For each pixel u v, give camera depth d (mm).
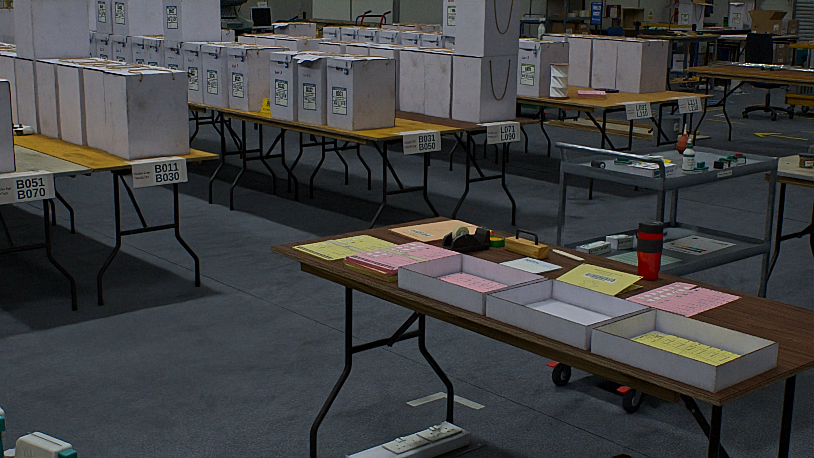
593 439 3998
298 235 7036
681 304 3020
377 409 4243
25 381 4476
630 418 4193
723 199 8393
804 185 5089
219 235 7004
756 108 13312
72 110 5897
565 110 12944
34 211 7617
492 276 3210
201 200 8067
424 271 3202
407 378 4574
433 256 3350
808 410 4298
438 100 7269
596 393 4440
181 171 5509
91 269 6164
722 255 4352
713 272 6299
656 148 4771
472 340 5062
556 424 4127
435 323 5301
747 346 2590
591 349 2621
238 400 4311
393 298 3183
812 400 4401
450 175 9226
